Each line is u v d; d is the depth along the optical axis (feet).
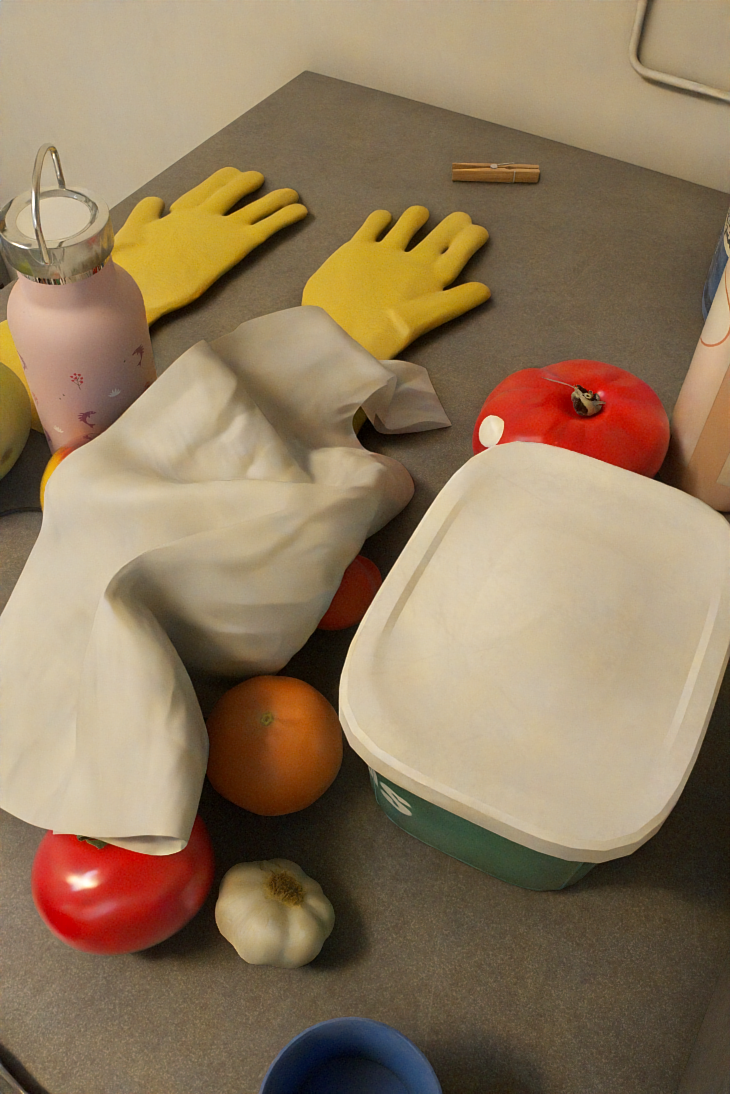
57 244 1.325
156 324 2.045
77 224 1.364
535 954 1.227
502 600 1.182
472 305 2.029
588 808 1.008
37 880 1.127
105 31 3.139
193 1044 1.158
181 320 2.053
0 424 1.586
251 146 2.525
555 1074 1.135
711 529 1.249
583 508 1.281
